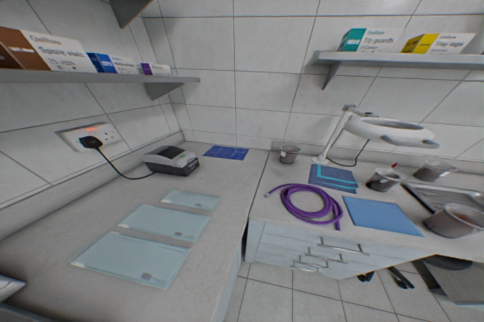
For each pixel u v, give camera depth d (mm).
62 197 481
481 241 443
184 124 950
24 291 298
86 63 338
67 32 423
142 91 677
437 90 592
